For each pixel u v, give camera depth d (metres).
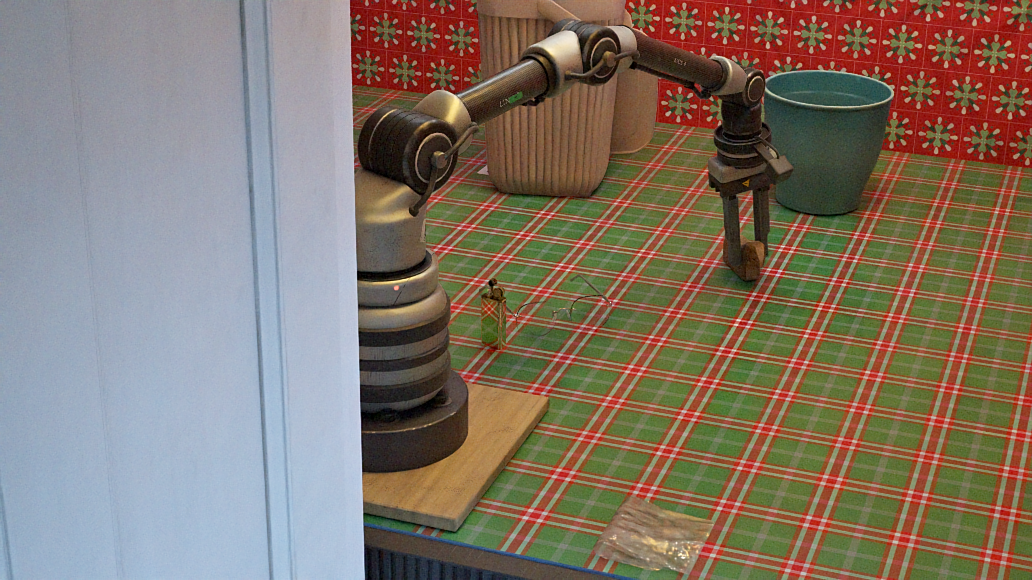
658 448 1.780
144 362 1.045
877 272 2.218
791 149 2.358
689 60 1.950
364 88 2.924
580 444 1.785
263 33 1.133
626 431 1.813
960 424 1.838
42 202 0.886
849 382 1.926
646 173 2.552
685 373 1.941
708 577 1.560
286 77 1.172
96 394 0.967
